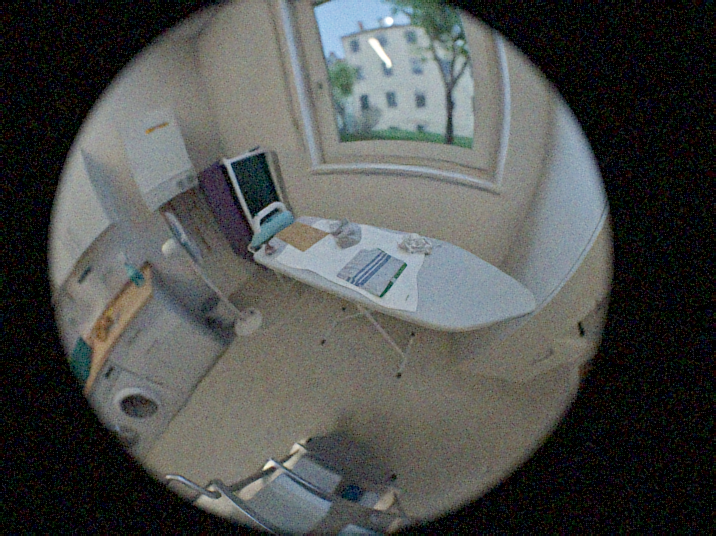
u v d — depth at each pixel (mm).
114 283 529
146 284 615
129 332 407
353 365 985
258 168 960
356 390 844
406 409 673
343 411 744
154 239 845
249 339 1229
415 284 413
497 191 414
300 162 894
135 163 417
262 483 174
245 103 707
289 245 659
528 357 322
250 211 1385
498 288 328
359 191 843
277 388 898
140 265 755
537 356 278
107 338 277
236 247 1359
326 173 866
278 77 516
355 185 830
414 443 476
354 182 820
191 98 624
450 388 682
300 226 772
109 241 467
